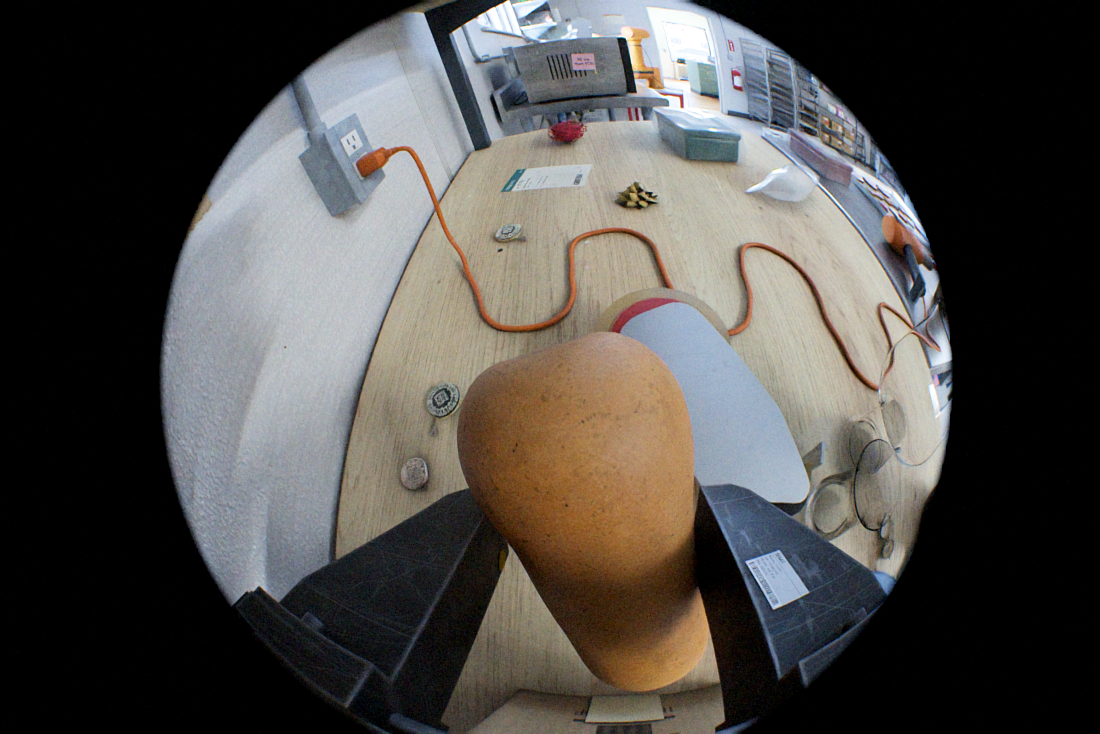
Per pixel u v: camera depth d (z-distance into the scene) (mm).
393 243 423
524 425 59
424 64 386
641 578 63
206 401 125
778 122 2744
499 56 830
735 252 326
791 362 248
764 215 356
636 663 65
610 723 98
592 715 110
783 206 364
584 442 57
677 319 230
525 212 433
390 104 335
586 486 57
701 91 3736
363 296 362
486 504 67
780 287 290
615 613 64
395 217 421
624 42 584
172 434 73
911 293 228
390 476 270
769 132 2101
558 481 57
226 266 140
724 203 378
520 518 62
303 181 218
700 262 326
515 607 198
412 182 456
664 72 5158
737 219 357
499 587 208
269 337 211
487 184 516
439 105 501
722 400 193
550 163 517
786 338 260
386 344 355
